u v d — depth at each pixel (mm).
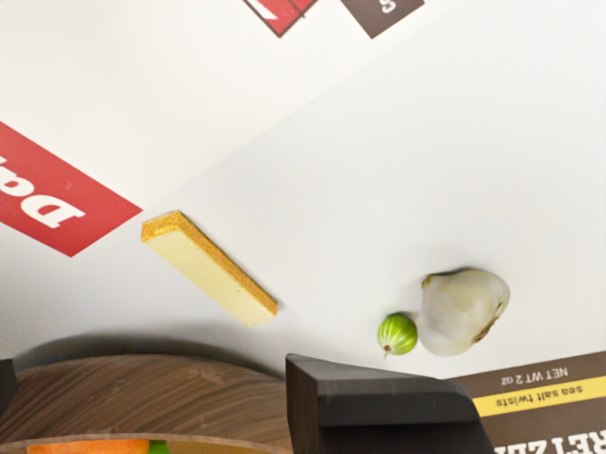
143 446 349
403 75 209
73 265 276
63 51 186
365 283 308
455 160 244
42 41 183
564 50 207
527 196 265
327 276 300
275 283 301
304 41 191
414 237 281
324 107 217
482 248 293
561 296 335
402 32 191
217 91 203
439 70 209
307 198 254
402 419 110
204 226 262
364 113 221
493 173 252
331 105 216
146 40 186
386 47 195
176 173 231
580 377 387
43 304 298
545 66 211
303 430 138
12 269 274
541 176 256
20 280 281
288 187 248
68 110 203
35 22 178
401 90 214
